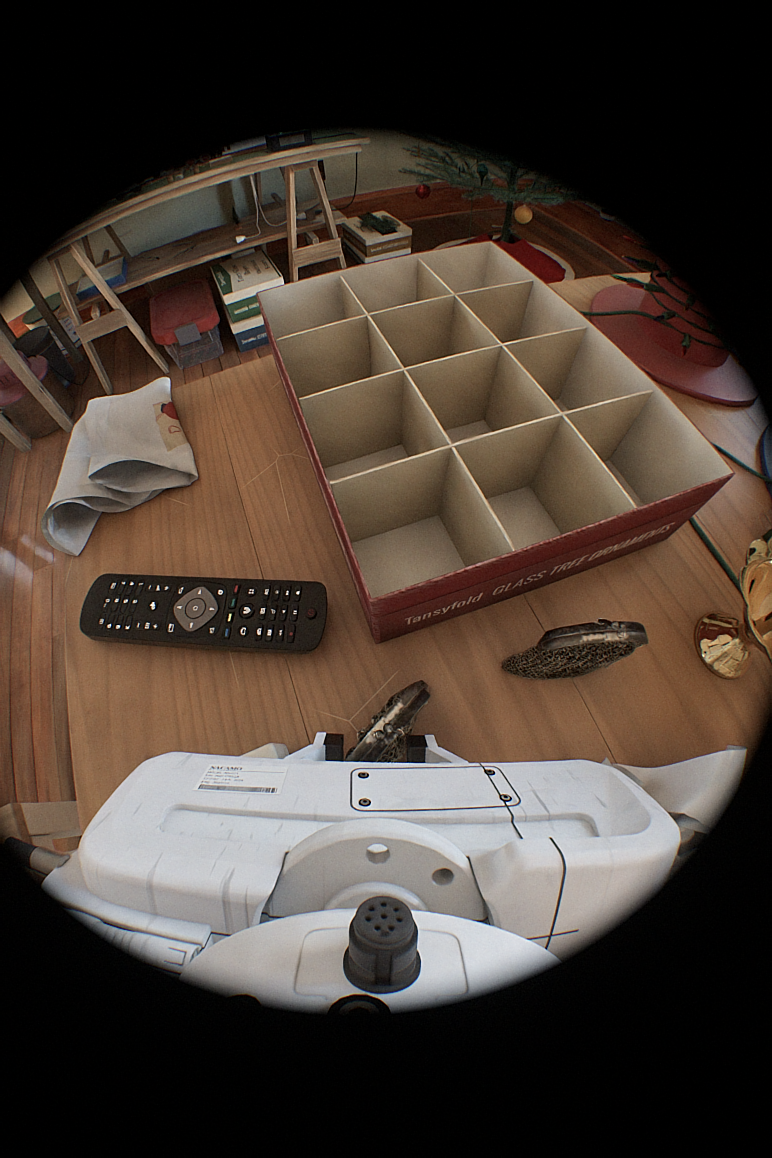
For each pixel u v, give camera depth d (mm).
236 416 374
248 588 265
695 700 223
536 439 251
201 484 340
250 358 1571
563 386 328
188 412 385
